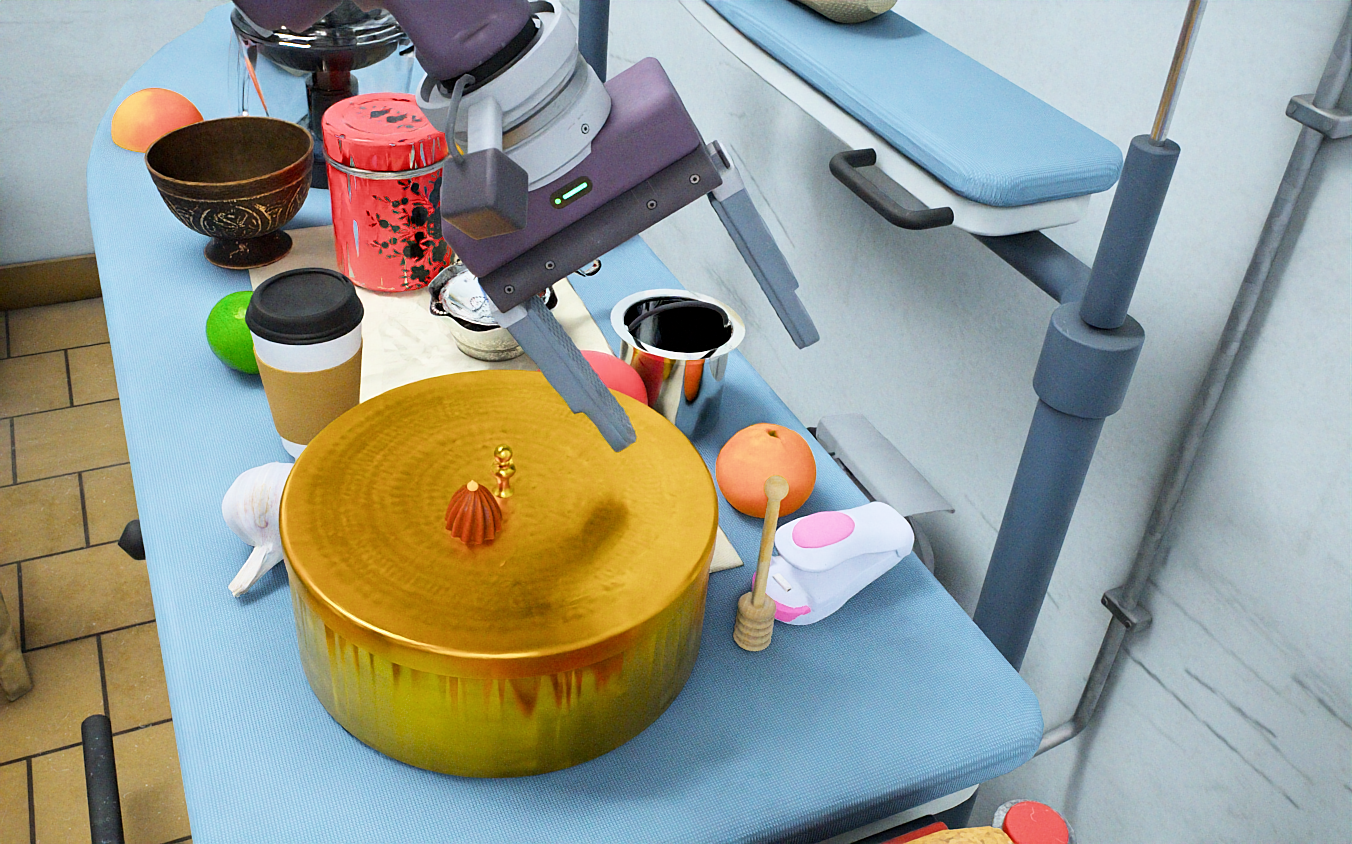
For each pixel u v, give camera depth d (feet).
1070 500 2.370
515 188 1.457
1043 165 2.482
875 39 3.022
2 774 5.404
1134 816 3.539
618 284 3.161
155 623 6.171
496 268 1.726
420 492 2.005
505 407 2.204
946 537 4.149
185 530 2.317
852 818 1.955
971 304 3.790
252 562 2.182
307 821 1.831
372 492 1.997
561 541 1.936
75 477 7.018
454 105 1.468
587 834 1.846
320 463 2.045
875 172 4.132
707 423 2.633
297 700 2.012
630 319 2.649
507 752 1.870
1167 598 3.258
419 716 1.836
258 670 2.057
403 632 1.761
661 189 1.695
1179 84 1.930
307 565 1.854
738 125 4.956
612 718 1.912
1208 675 3.175
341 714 1.941
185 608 2.158
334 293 2.348
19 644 6.002
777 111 4.652
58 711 5.696
